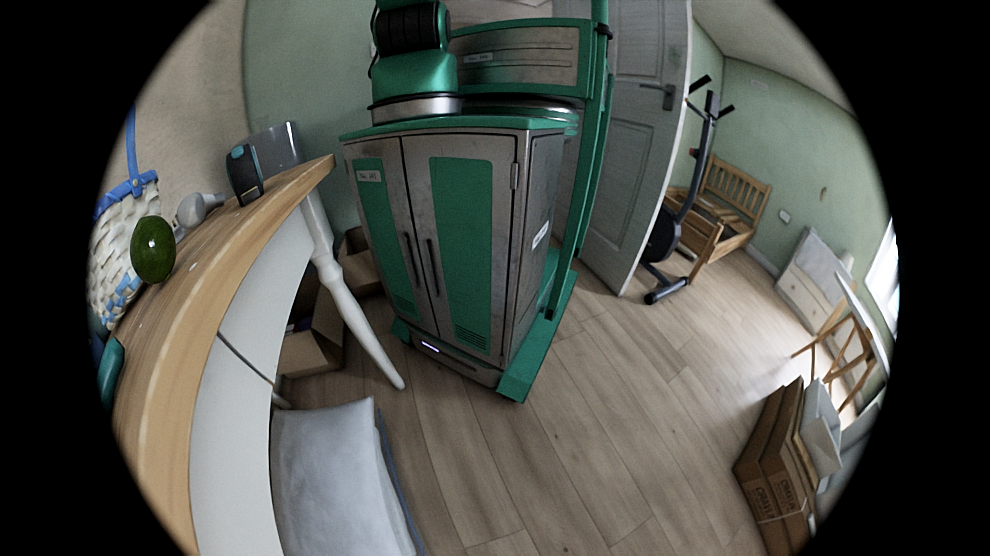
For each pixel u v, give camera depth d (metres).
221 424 0.063
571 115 0.451
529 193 0.272
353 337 0.908
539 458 0.591
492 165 0.250
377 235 0.460
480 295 0.412
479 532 0.416
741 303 1.069
